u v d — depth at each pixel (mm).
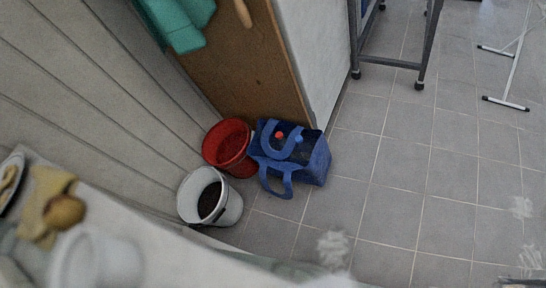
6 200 220
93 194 250
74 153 456
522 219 1128
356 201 1182
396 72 1582
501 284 340
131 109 637
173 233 234
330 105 1238
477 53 1709
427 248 1078
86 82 453
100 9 426
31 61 301
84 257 177
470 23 1916
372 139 1338
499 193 1195
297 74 806
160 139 802
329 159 1229
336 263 1049
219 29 619
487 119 1412
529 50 1781
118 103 580
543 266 1013
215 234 1090
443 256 1061
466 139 1343
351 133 1356
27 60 292
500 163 1275
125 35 534
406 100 1466
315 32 824
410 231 1115
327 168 1229
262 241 1085
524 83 1578
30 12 267
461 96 1492
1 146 271
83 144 482
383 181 1229
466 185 1217
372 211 1159
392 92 1495
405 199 1186
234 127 1155
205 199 1041
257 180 1228
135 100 648
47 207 191
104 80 509
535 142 1342
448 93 1500
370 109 1433
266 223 1126
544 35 1929
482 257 1051
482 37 1819
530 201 1171
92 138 509
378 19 1893
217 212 920
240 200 1135
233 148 1143
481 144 1329
